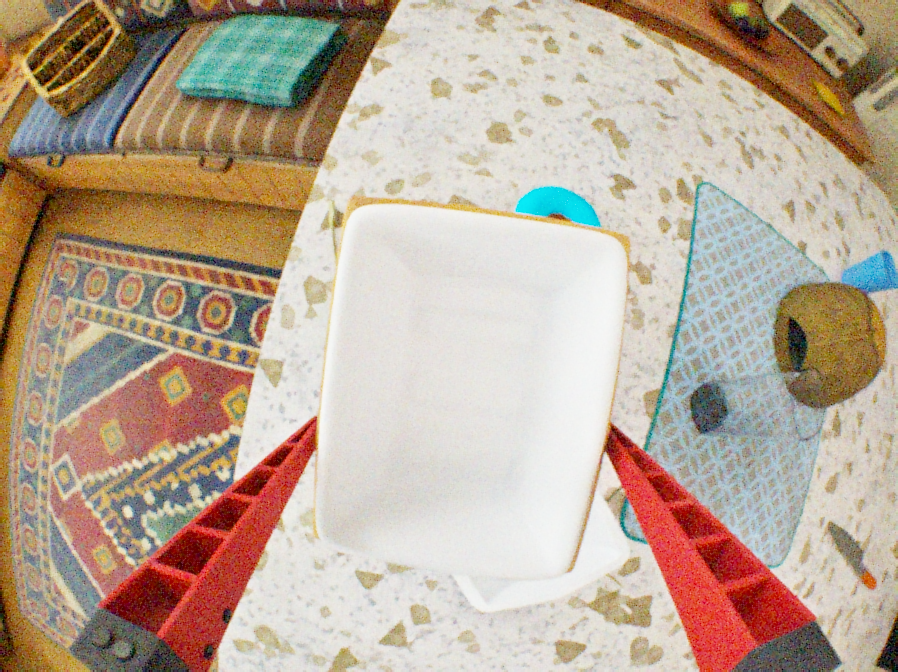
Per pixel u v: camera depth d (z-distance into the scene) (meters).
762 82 0.528
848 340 0.291
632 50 0.458
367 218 0.110
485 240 0.112
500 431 0.136
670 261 0.394
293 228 1.194
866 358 0.279
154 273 1.125
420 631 0.310
